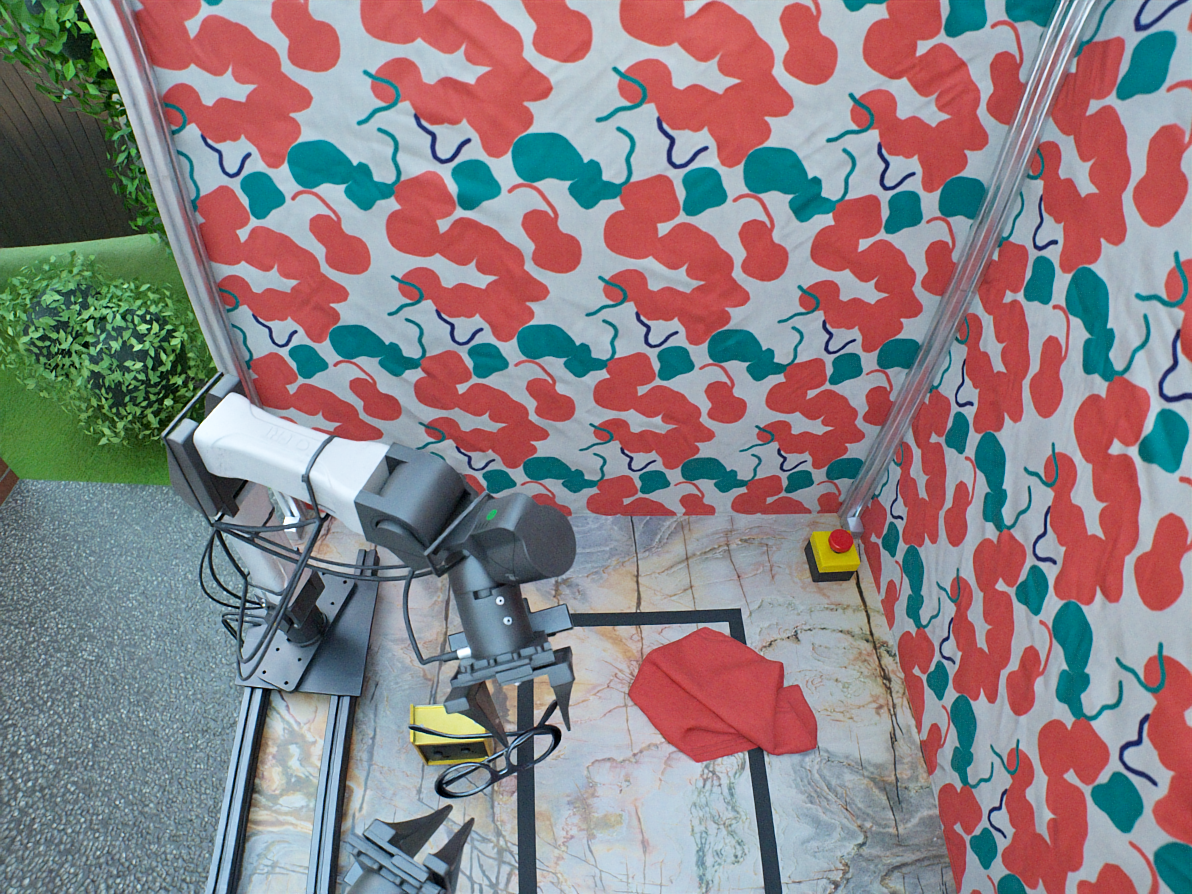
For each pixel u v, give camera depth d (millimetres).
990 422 727
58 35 1692
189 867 1250
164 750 1445
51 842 1241
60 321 1874
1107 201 502
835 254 737
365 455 507
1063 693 558
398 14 511
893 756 821
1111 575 510
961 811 706
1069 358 579
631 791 782
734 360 855
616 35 545
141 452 2179
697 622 965
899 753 824
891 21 528
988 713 686
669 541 1067
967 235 715
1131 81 453
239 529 556
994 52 543
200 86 530
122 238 3346
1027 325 648
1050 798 548
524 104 592
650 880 700
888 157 642
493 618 514
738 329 816
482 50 547
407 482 494
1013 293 670
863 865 712
